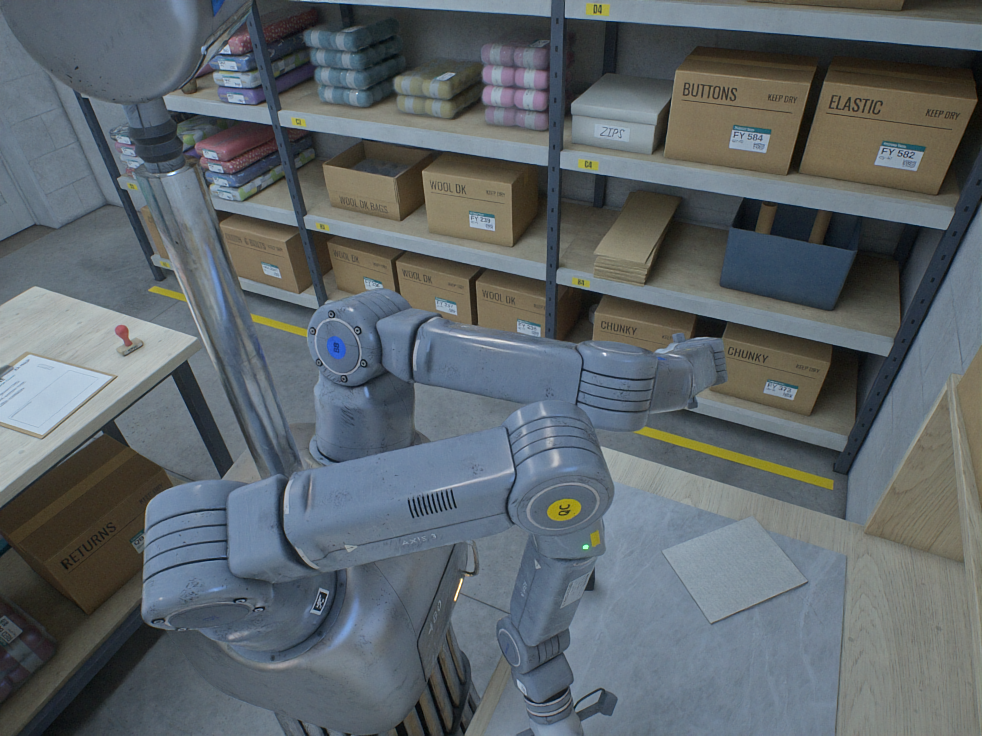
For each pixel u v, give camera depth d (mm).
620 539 1169
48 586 1895
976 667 619
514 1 1880
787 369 2338
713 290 2280
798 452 2498
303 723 994
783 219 2331
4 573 1932
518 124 2278
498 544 2220
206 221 560
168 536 552
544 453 538
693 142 1983
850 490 2300
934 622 1030
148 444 2638
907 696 944
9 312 1810
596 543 615
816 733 908
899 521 1115
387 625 736
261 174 3035
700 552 1137
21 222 4140
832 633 1020
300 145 3190
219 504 573
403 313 813
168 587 529
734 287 2268
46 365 1610
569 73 2358
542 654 750
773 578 1093
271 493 561
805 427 2380
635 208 2561
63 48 387
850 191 1832
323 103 2580
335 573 731
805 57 1948
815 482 2380
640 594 1084
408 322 779
